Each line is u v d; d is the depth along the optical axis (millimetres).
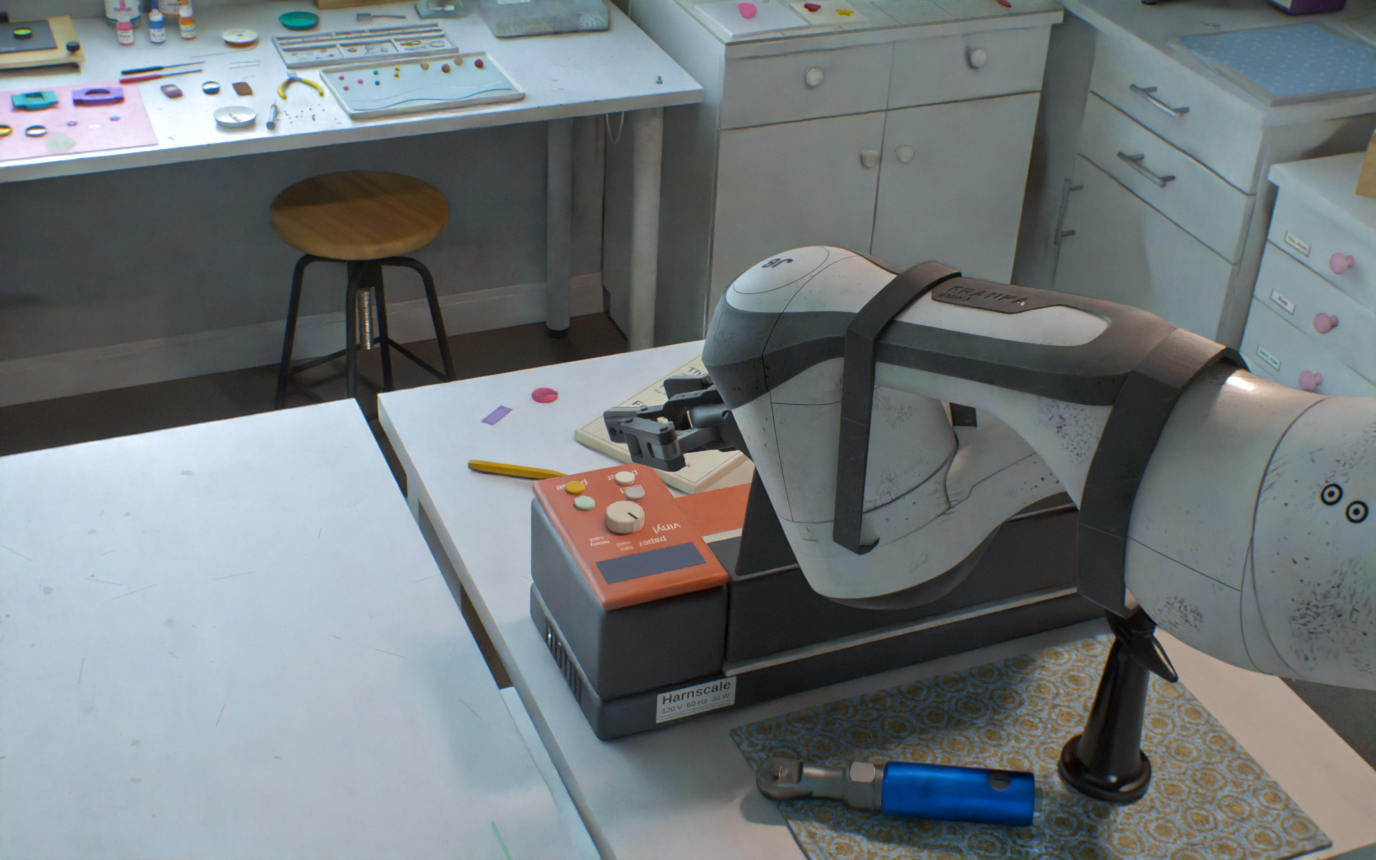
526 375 1969
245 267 3596
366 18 3284
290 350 3360
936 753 1493
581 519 1490
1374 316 2835
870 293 818
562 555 1480
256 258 3596
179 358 3625
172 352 3613
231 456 1806
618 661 1437
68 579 1628
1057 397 725
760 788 1424
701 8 3217
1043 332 746
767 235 3369
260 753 1455
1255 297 3095
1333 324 2916
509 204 3762
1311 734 1546
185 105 2924
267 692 1516
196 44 3146
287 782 1429
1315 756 1523
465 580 1689
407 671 1548
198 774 1431
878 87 3299
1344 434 660
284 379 3392
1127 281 3420
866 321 794
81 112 2874
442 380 3410
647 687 1465
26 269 3418
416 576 1660
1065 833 1424
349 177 3303
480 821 1405
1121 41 3281
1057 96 3559
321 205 3204
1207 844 1423
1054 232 3650
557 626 1541
